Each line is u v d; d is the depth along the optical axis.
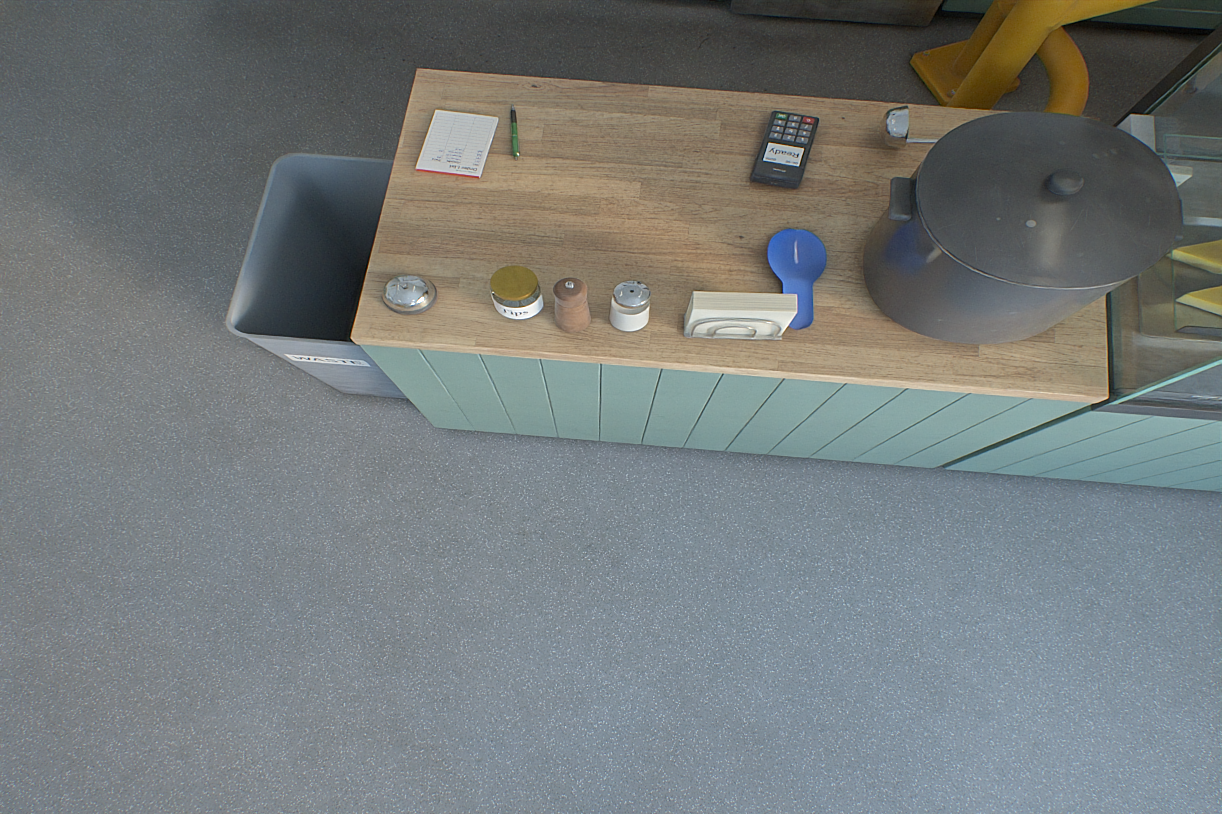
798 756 2.137
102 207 2.587
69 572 2.265
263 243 1.915
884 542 2.296
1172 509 2.326
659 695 2.179
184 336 2.464
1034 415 1.643
